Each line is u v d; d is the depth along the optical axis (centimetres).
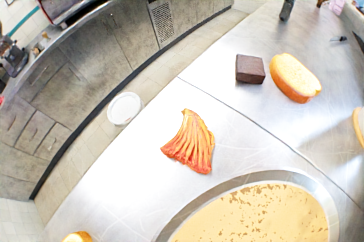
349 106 19.9
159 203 19.2
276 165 19.0
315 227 12.2
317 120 20.7
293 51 29.7
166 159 22.2
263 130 21.9
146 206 19.2
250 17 39.3
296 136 20.3
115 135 128.1
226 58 30.4
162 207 18.9
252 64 25.1
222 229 15.9
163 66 159.8
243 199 17.4
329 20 41.3
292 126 21.2
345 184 13.6
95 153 122.4
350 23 44.8
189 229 16.6
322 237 10.6
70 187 109.0
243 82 26.8
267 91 25.1
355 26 41.4
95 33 89.0
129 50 125.6
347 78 23.4
